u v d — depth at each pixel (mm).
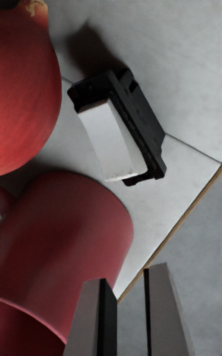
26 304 220
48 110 210
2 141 200
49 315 223
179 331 123
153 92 235
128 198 288
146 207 288
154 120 241
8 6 231
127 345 2155
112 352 137
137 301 1911
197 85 225
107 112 211
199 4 201
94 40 228
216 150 245
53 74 211
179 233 1584
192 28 209
